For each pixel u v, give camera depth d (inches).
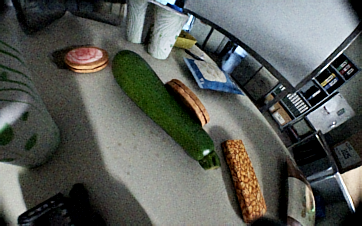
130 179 3.70
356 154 10.17
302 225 3.49
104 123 4.57
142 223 2.92
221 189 4.75
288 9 13.47
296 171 6.15
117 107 5.32
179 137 4.62
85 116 4.35
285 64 17.29
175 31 8.03
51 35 6.37
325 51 10.91
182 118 4.63
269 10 16.32
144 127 5.28
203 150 4.31
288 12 13.70
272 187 5.91
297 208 4.10
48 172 2.55
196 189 4.37
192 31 127.55
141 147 4.64
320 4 8.81
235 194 4.80
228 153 5.82
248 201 4.20
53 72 4.74
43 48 5.29
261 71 81.10
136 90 4.65
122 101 5.65
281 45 16.91
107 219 2.60
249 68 88.80
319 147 62.21
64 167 2.92
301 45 13.95
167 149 5.06
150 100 4.58
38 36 5.68
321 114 54.17
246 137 8.02
